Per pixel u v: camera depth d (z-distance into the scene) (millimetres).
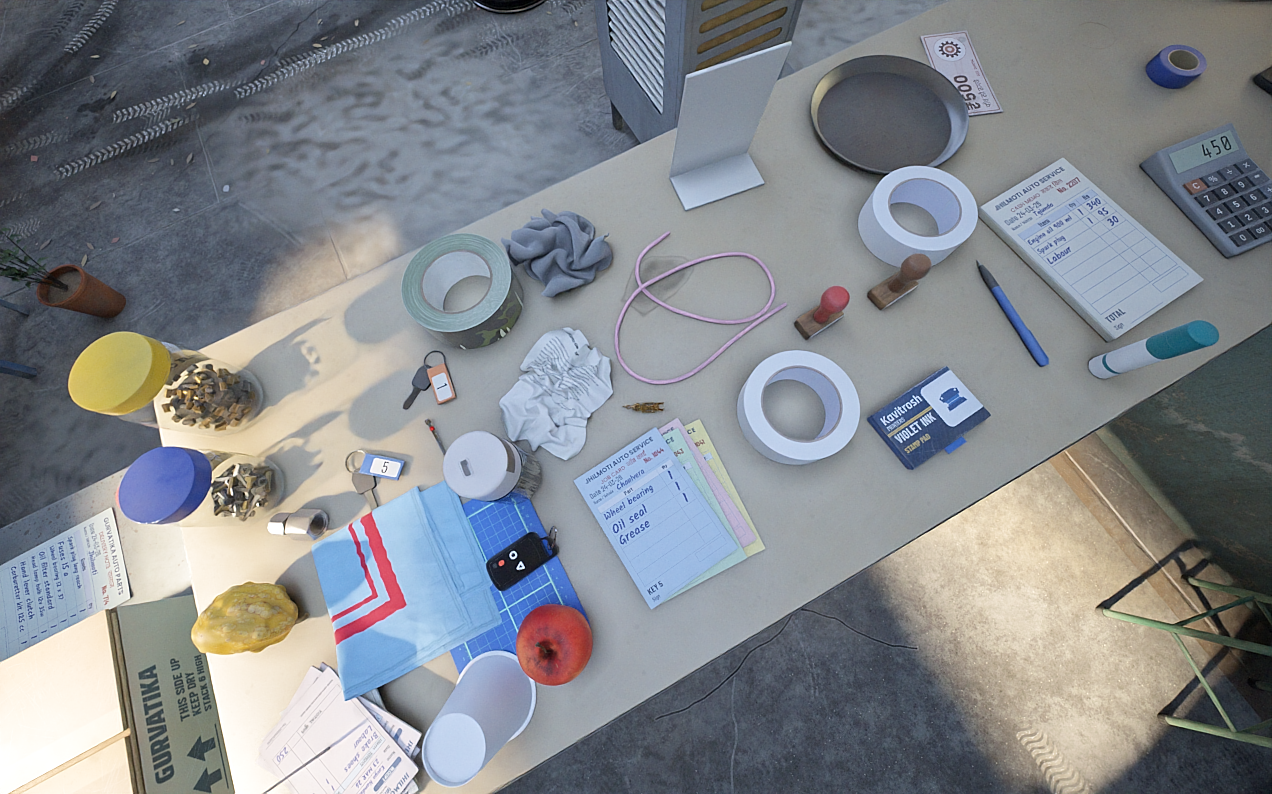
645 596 433
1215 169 532
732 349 510
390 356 528
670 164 588
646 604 438
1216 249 517
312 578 460
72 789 434
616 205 574
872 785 1117
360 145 1790
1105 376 474
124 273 1666
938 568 1250
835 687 1180
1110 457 1313
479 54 1903
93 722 450
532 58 1881
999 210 533
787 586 437
